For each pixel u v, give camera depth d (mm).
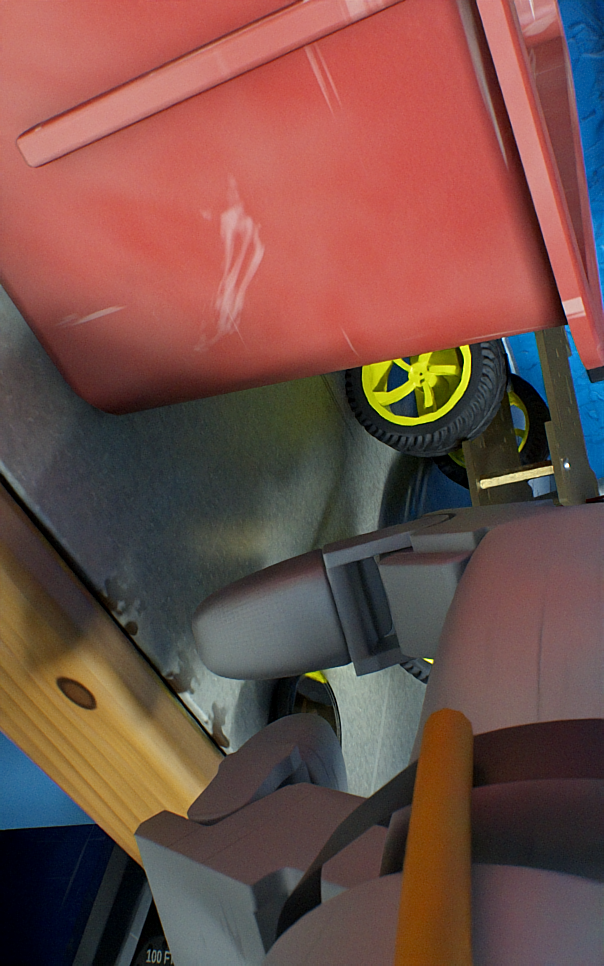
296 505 299
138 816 225
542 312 156
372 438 388
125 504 209
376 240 154
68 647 183
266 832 123
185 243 163
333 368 178
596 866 71
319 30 131
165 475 228
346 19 129
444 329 163
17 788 271
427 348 169
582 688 88
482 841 78
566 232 136
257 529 269
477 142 139
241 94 143
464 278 154
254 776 144
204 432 251
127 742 202
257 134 147
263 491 278
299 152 147
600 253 733
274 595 174
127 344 182
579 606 98
